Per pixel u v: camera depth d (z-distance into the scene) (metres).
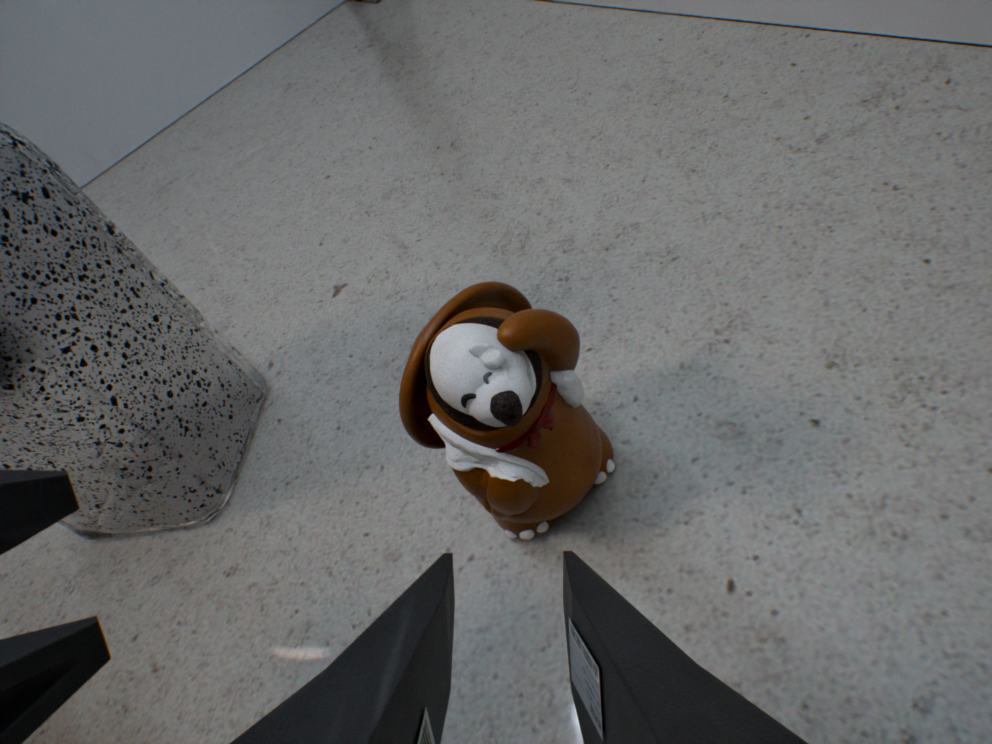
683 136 0.315
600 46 0.401
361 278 0.342
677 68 0.354
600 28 0.415
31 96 0.550
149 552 0.275
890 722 0.152
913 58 0.289
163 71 0.592
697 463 0.209
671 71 0.354
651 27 0.392
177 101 0.608
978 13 0.270
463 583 0.213
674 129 0.321
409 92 0.462
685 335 0.242
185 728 0.218
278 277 0.374
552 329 0.167
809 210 0.257
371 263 0.347
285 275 0.372
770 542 0.186
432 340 0.174
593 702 0.096
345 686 0.082
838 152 0.270
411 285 0.322
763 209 0.266
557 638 0.191
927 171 0.247
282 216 0.418
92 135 0.584
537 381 0.174
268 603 0.237
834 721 0.155
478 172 0.364
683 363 0.234
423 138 0.412
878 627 0.164
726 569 0.185
